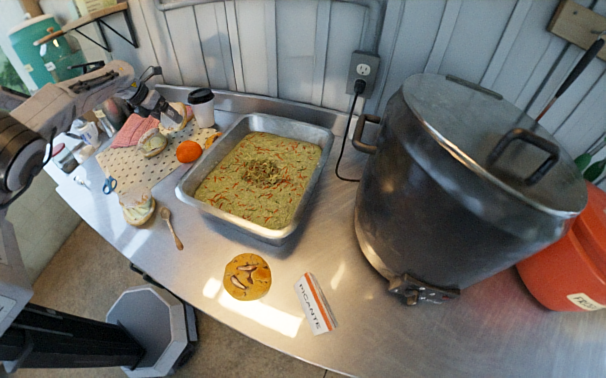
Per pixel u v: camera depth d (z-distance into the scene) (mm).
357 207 384
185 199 382
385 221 285
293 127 547
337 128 644
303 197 386
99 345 511
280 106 666
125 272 1191
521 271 326
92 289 1080
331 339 311
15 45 530
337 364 282
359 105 588
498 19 269
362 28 427
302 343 308
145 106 480
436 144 183
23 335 273
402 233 258
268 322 332
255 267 382
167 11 549
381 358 283
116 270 1193
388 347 294
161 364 704
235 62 624
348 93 521
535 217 129
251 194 452
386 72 484
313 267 399
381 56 453
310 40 499
